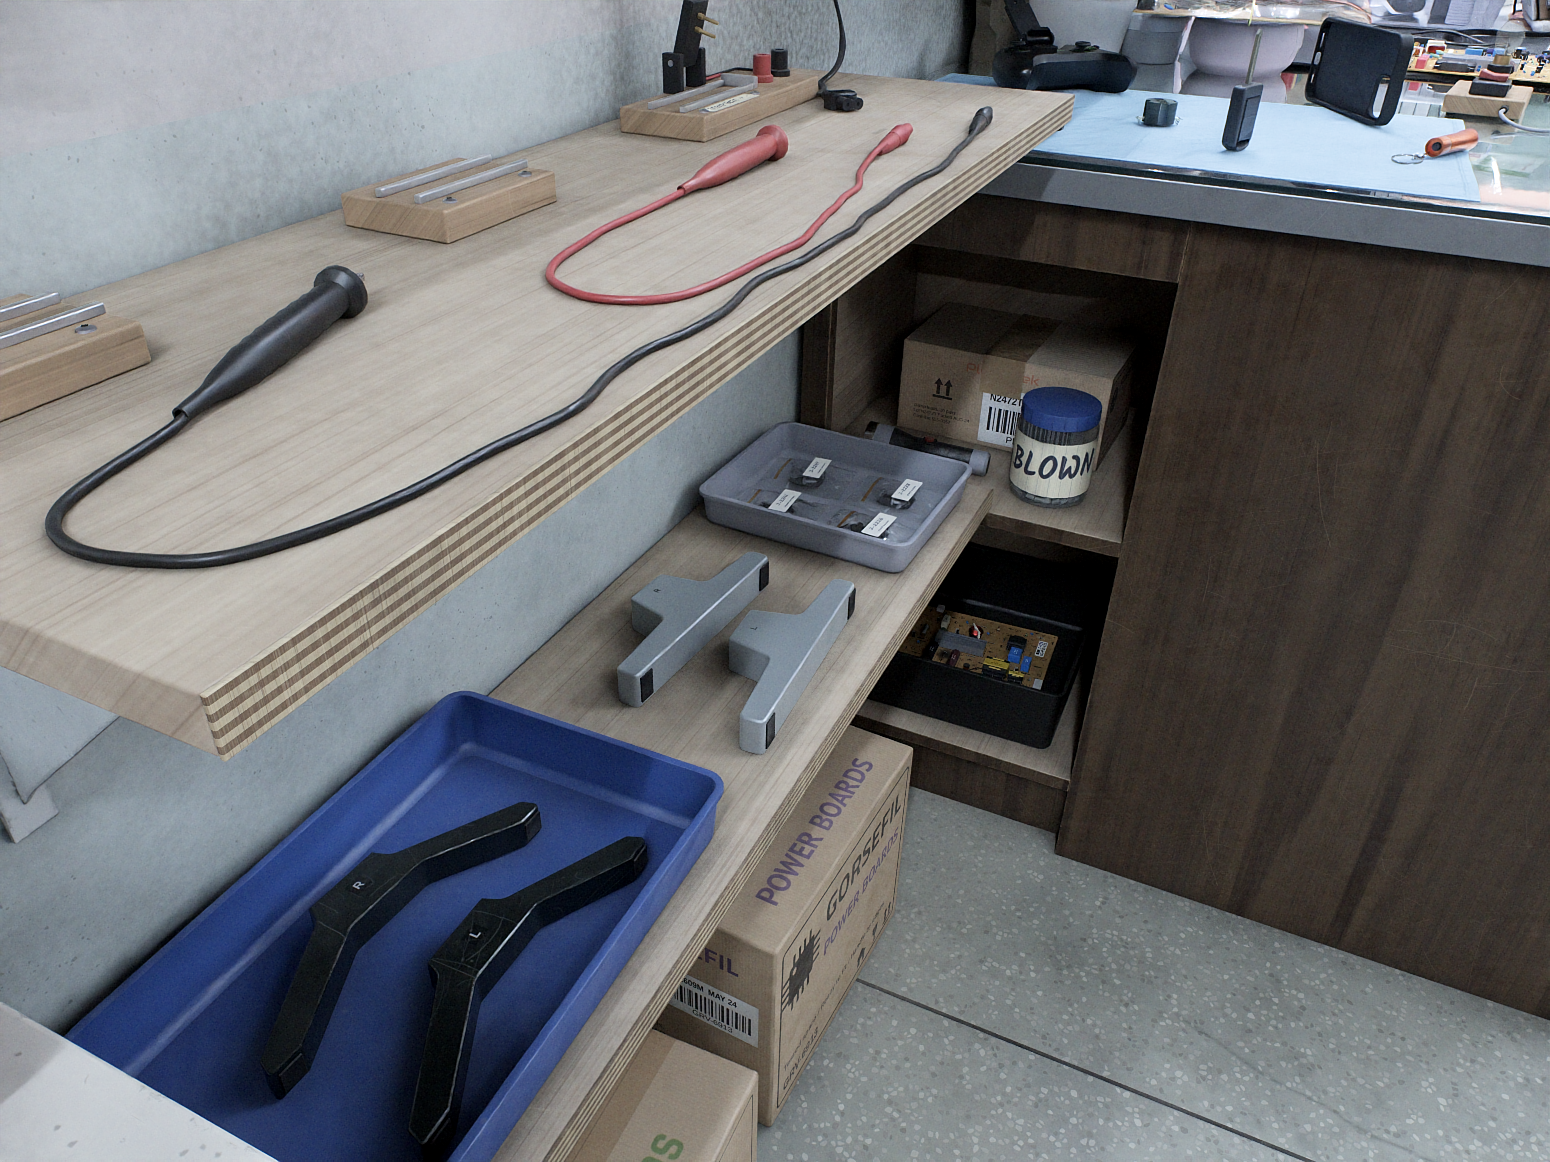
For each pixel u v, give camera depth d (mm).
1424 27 1768
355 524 316
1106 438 1273
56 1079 239
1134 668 1203
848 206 606
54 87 445
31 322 398
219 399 377
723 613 890
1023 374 1254
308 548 305
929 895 1320
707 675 848
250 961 622
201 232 519
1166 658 1180
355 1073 567
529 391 394
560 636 887
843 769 1131
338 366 410
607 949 581
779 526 996
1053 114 851
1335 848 1202
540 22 696
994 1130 1078
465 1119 548
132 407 378
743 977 977
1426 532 1006
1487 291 897
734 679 844
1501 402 931
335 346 427
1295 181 968
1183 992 1213
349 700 692
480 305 467
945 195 656
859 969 1216
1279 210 914
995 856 1373
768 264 519
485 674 819
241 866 644
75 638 269
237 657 264
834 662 864
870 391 1405
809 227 559
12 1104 234
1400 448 982
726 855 697
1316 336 968
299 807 675
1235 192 922
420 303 468
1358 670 1096
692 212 591
